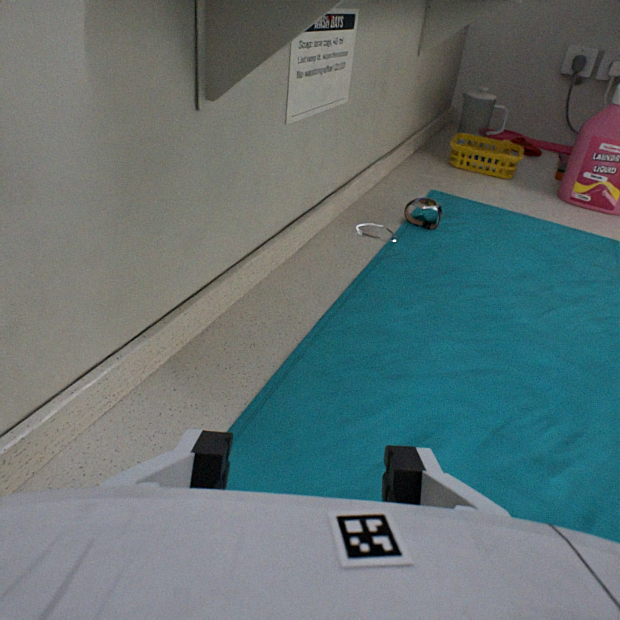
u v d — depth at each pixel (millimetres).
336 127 776
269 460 411
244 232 599
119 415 436
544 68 1477
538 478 427
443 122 1528
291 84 599
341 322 587
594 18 1377
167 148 432
